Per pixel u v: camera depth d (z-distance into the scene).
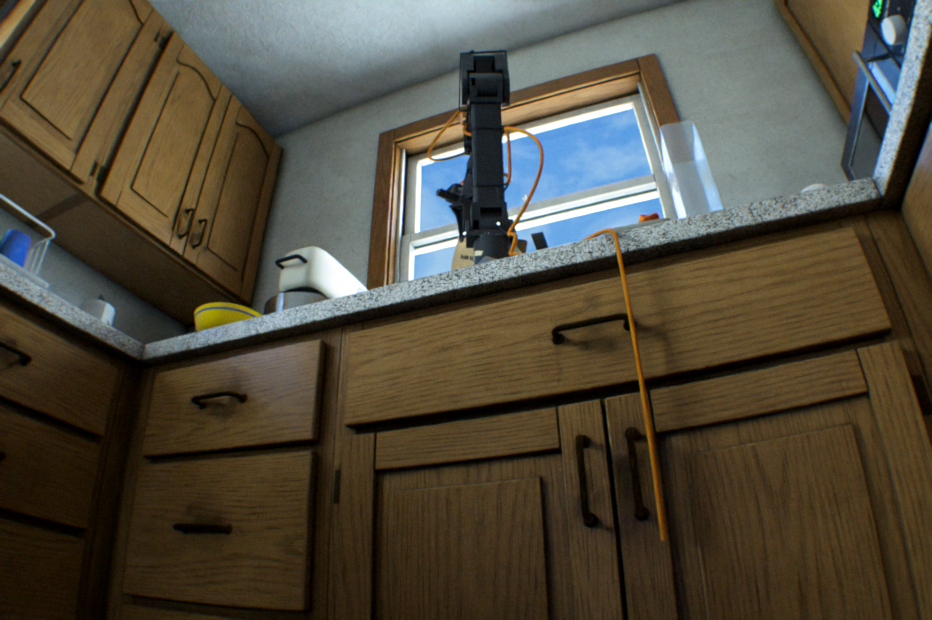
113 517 0.934
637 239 0.779
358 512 0.752
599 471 0.666
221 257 1.789
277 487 0.816
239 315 1.082
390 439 0.787
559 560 0.642
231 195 1.891
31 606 0.710
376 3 1.838
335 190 2.032
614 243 0.789
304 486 0.801
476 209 0.954
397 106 2.130
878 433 0.569
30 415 0.825
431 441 0.764
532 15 1.915
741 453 0.615
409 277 1.783
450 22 1.927
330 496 0.801
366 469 0.778
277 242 2.021
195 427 0.931
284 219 2.066
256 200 2.036
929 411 0.560
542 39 2.006
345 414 0.832
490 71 1.042
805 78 1.531
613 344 0.733
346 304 0.915
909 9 0.629
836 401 0.604
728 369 0.682
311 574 0.754
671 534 0.610
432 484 0.745
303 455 0.826
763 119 1.522
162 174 1.589
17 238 0.901
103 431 0.944
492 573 0.655
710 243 0.761
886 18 0.671
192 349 1.012
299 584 0.731
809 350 0.646
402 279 1.785
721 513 0.594
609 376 0.716
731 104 1.586
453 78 2.089
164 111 1.629
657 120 1.638
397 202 1.925
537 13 1.908
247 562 0.775
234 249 1.859
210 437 0.908
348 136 2.154
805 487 0.571
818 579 0.521
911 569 0.487
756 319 0.676
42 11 1.203
